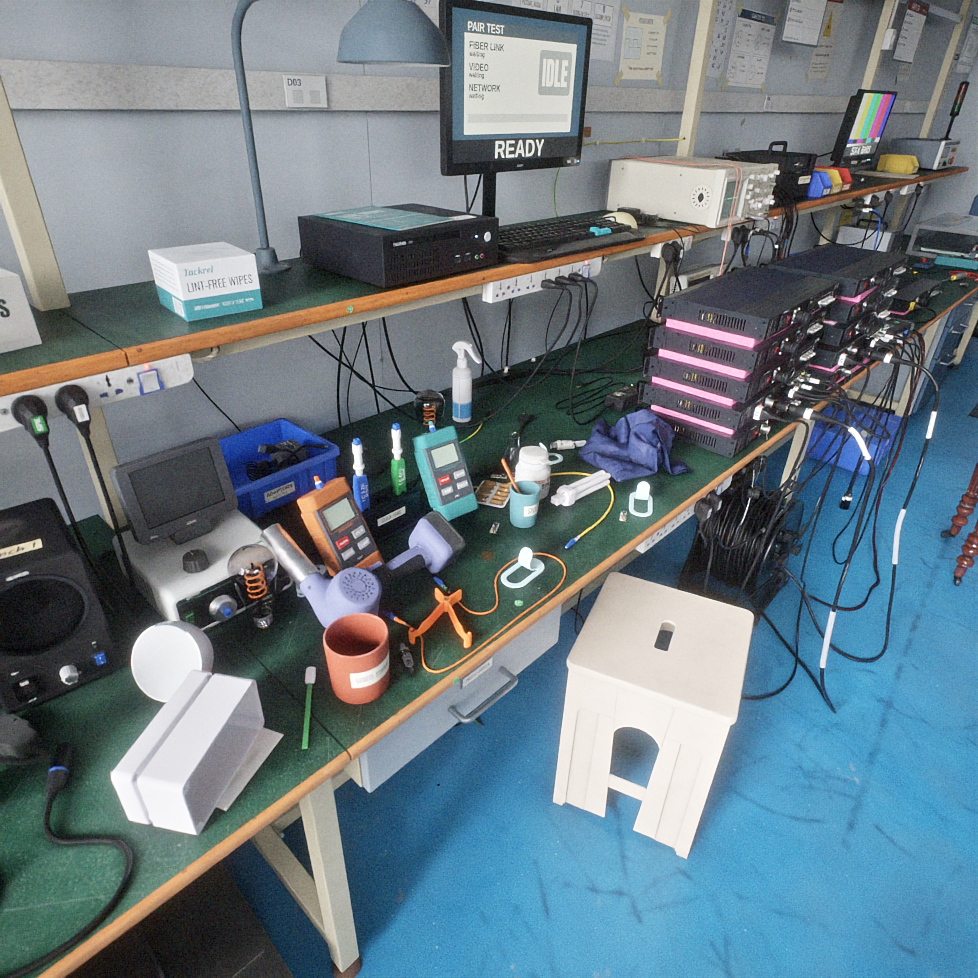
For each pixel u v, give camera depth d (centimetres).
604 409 159.7
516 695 174.2
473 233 118.2
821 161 305.3
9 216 88.6
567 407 163.8
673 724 121.8
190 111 109.2
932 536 243.7
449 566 107.9
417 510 117.7
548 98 143.5
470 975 118.8
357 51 81.1
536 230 143.2
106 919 61.2
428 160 147.1
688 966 121.0
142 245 111.5
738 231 186.5
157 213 111.3
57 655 80.0
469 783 151.7
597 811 143.2
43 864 65.3
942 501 265.5
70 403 76.9
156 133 106.8
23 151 86.3
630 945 123.7
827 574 222.4
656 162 176.5
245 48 111.6
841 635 197.2
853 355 185.6
